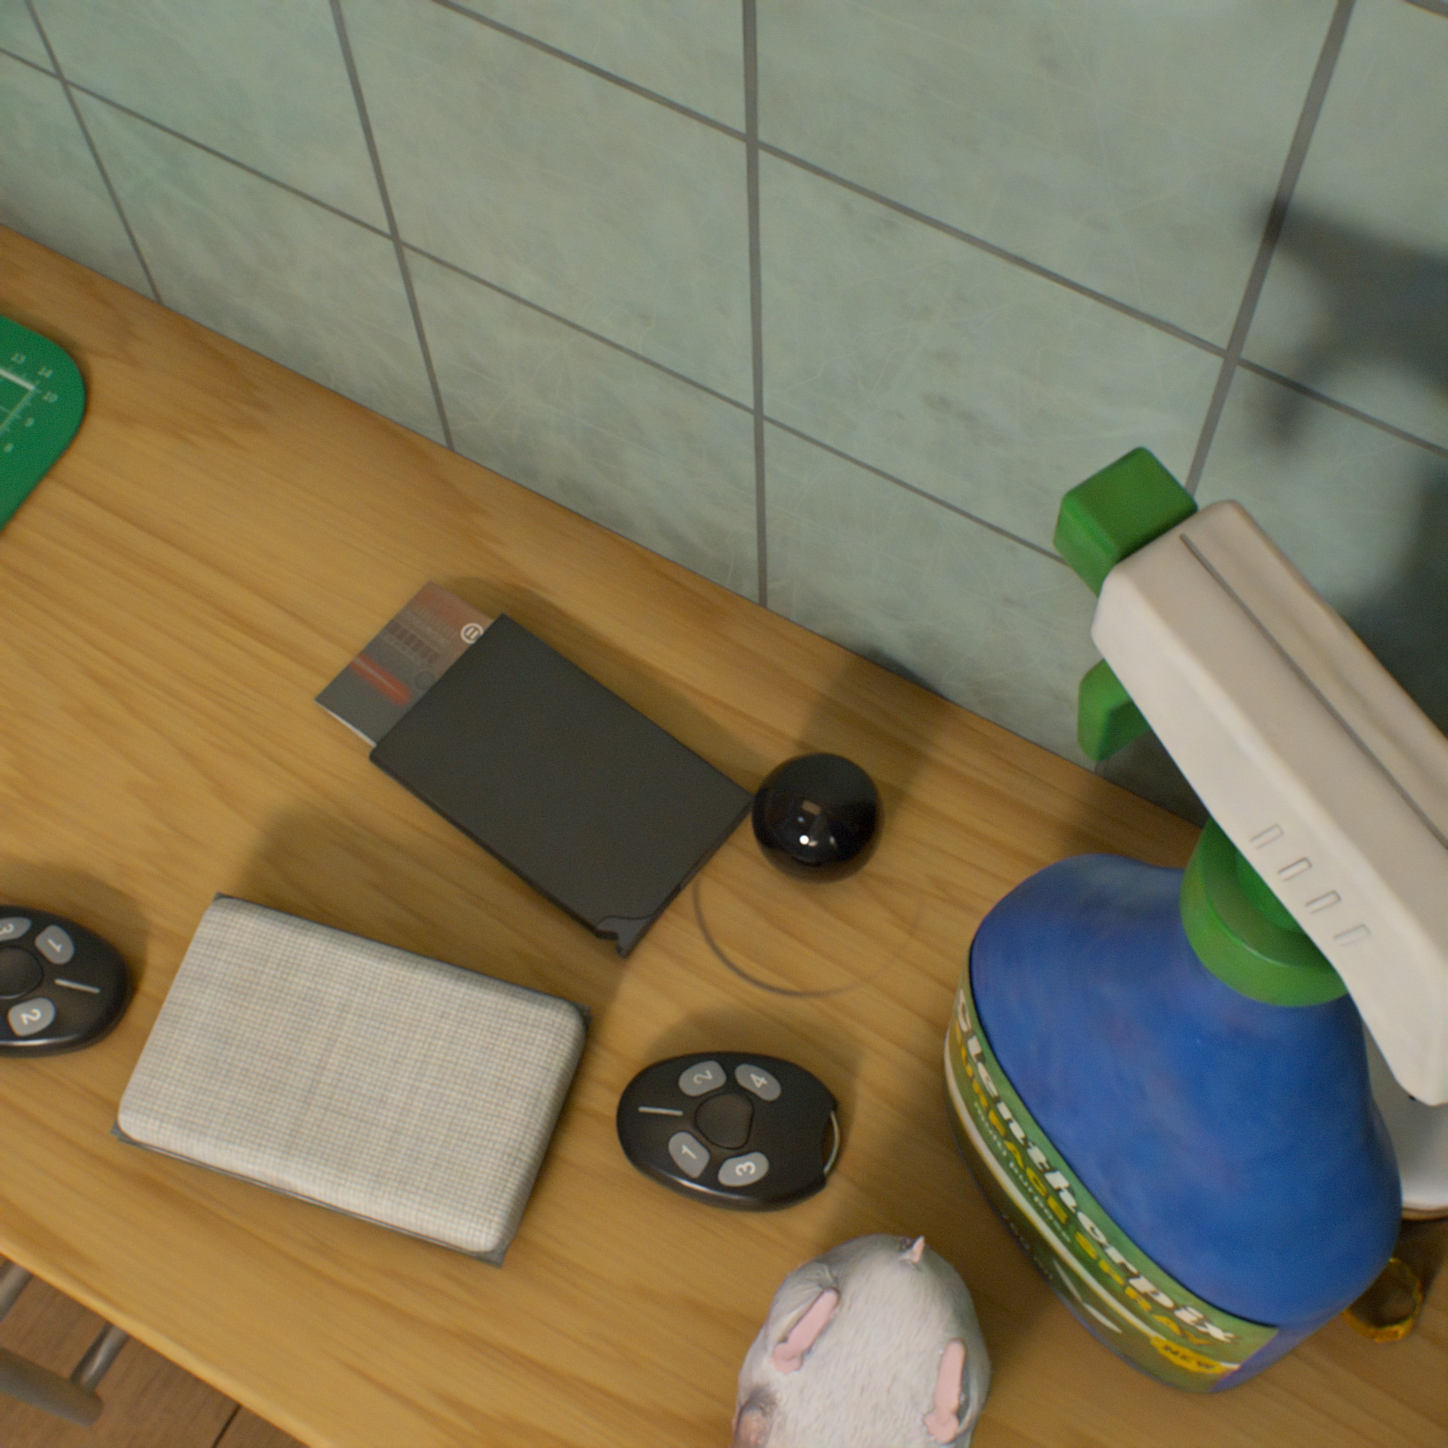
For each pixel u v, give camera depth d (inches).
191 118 22.86
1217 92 14.85
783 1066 23.04
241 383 26.94
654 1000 23.75
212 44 21.36
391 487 26.32
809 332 20.06
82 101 23.85
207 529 26.15
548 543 25.97
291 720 25.15
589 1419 22.07
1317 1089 16.38
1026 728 24.58
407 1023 22.78
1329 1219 17.35
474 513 26.15
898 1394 20.29
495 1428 22.05
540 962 23.95
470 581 25.80
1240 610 13.15
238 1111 22.46
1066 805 24.52
